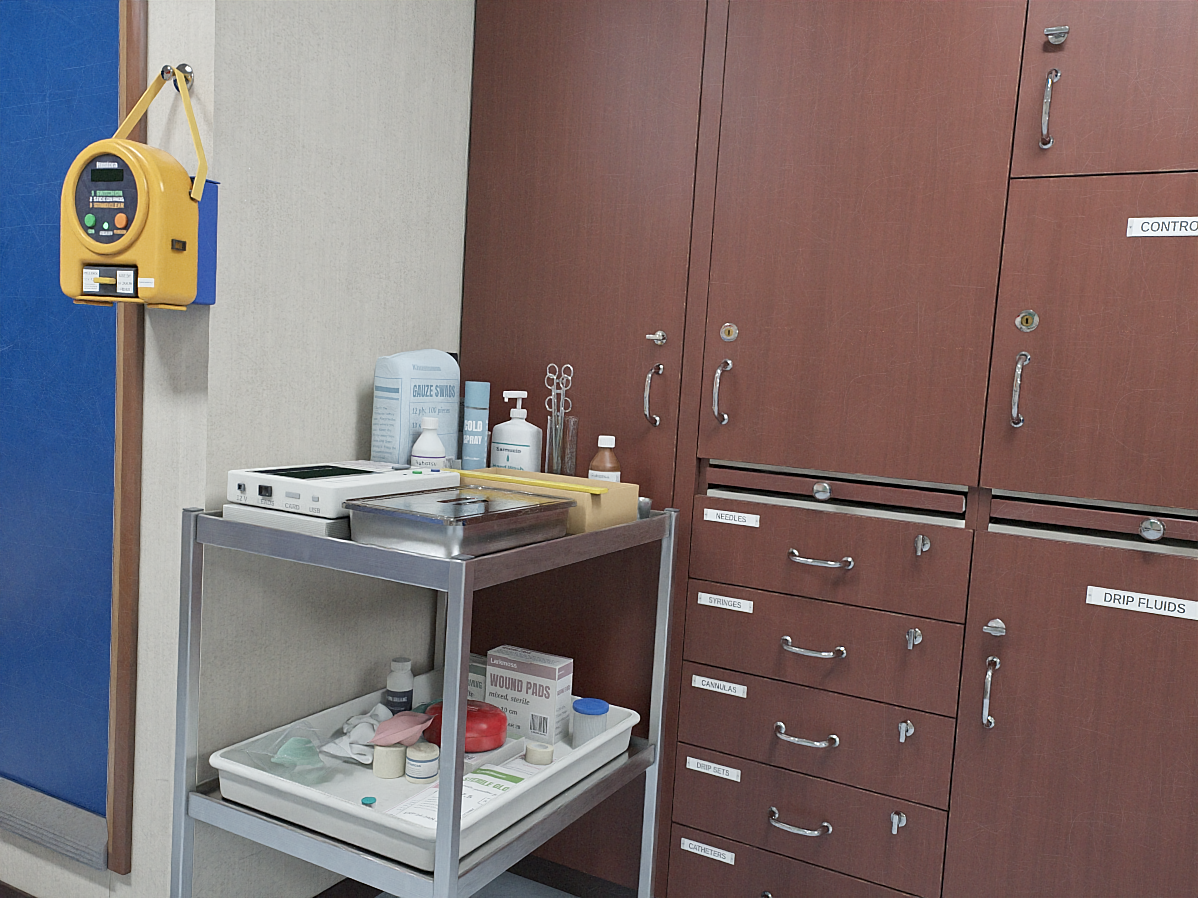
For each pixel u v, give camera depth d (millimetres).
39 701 1836
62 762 1812
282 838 1469
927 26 1625
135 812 1707
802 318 1747
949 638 1656
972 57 1595
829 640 1753
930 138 1631
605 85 1907
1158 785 1524
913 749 1694
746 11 1768
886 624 1704
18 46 1765
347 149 1781
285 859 1821
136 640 1681
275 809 1514
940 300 1636
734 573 1831
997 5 1575
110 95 1659
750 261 1787
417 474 1645
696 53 1816
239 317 1612
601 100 1913
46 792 1839
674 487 1889
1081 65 1524
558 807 1580
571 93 1943
